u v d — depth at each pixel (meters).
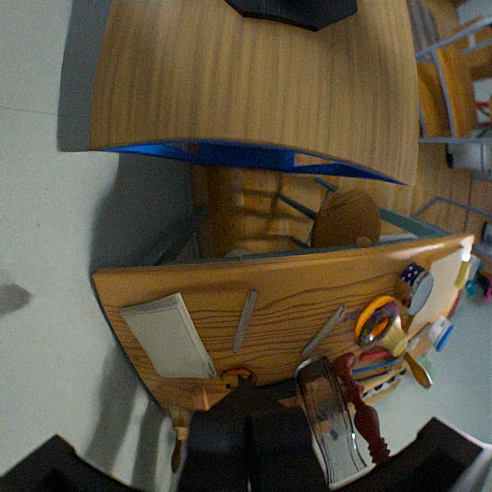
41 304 0.116
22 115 0.064
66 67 0.107
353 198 0.476
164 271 0.223
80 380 0.152
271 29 0.114
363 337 0.240
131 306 0.231
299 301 0.240
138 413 0.268
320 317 0.254
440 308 0.279
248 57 0.126
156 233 0.506
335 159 0.173
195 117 0.144
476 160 0.492
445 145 0.781
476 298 0.545
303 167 0.575
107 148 0.158
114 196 0.303
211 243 0.989
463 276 0.248
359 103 0.140
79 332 0.179
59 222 0.161
